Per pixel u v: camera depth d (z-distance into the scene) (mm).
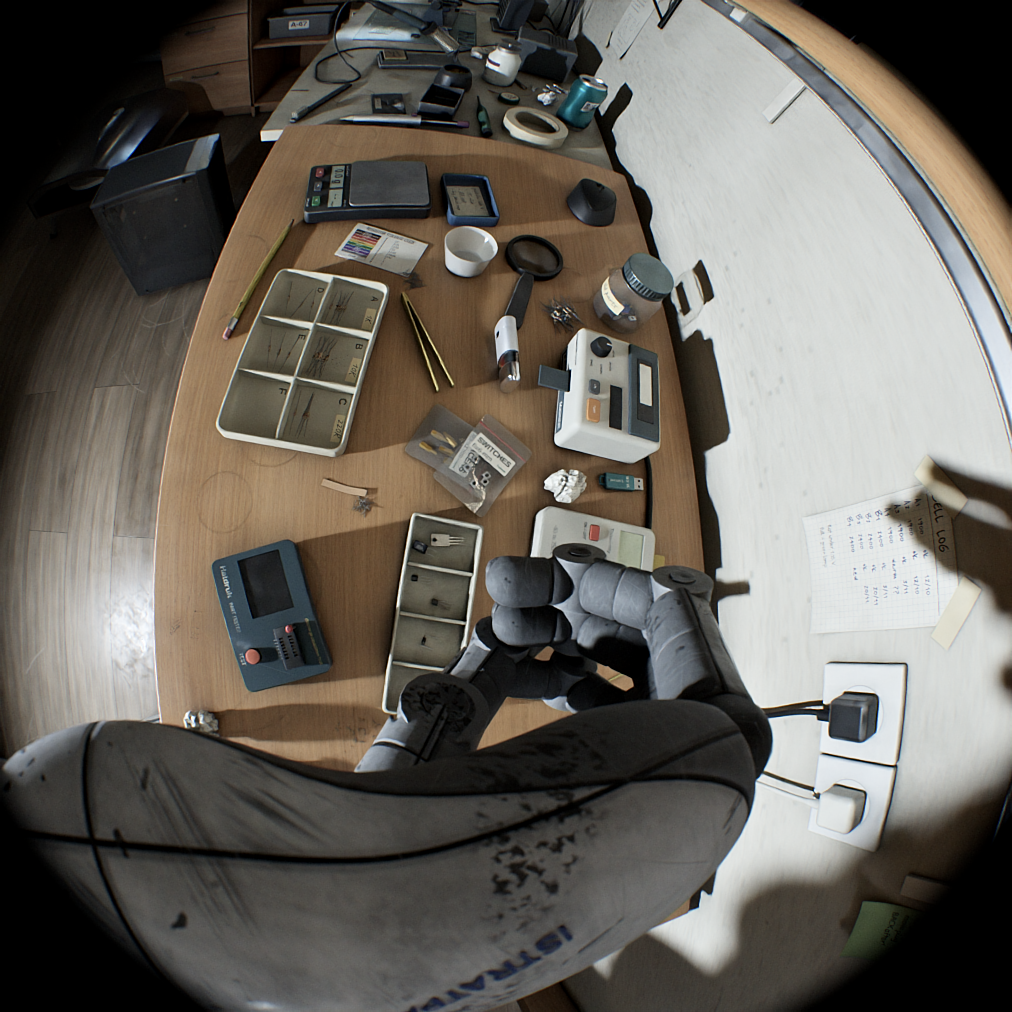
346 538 359
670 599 95
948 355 193
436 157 478
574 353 408
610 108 628
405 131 477
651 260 421
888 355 248
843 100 88
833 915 200
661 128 493
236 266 372
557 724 52
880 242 229
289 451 358
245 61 913
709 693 64
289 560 322
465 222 453
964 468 190
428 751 85
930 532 219
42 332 848
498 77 574
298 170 416
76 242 919
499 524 400
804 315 330
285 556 321
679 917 400
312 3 910
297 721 315
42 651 721
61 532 814
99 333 934
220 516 330
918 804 176
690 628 82
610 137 645
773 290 363
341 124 475
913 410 231
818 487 331
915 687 214
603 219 517
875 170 205
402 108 511
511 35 697
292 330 375
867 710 232
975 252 144
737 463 436
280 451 356
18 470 774
